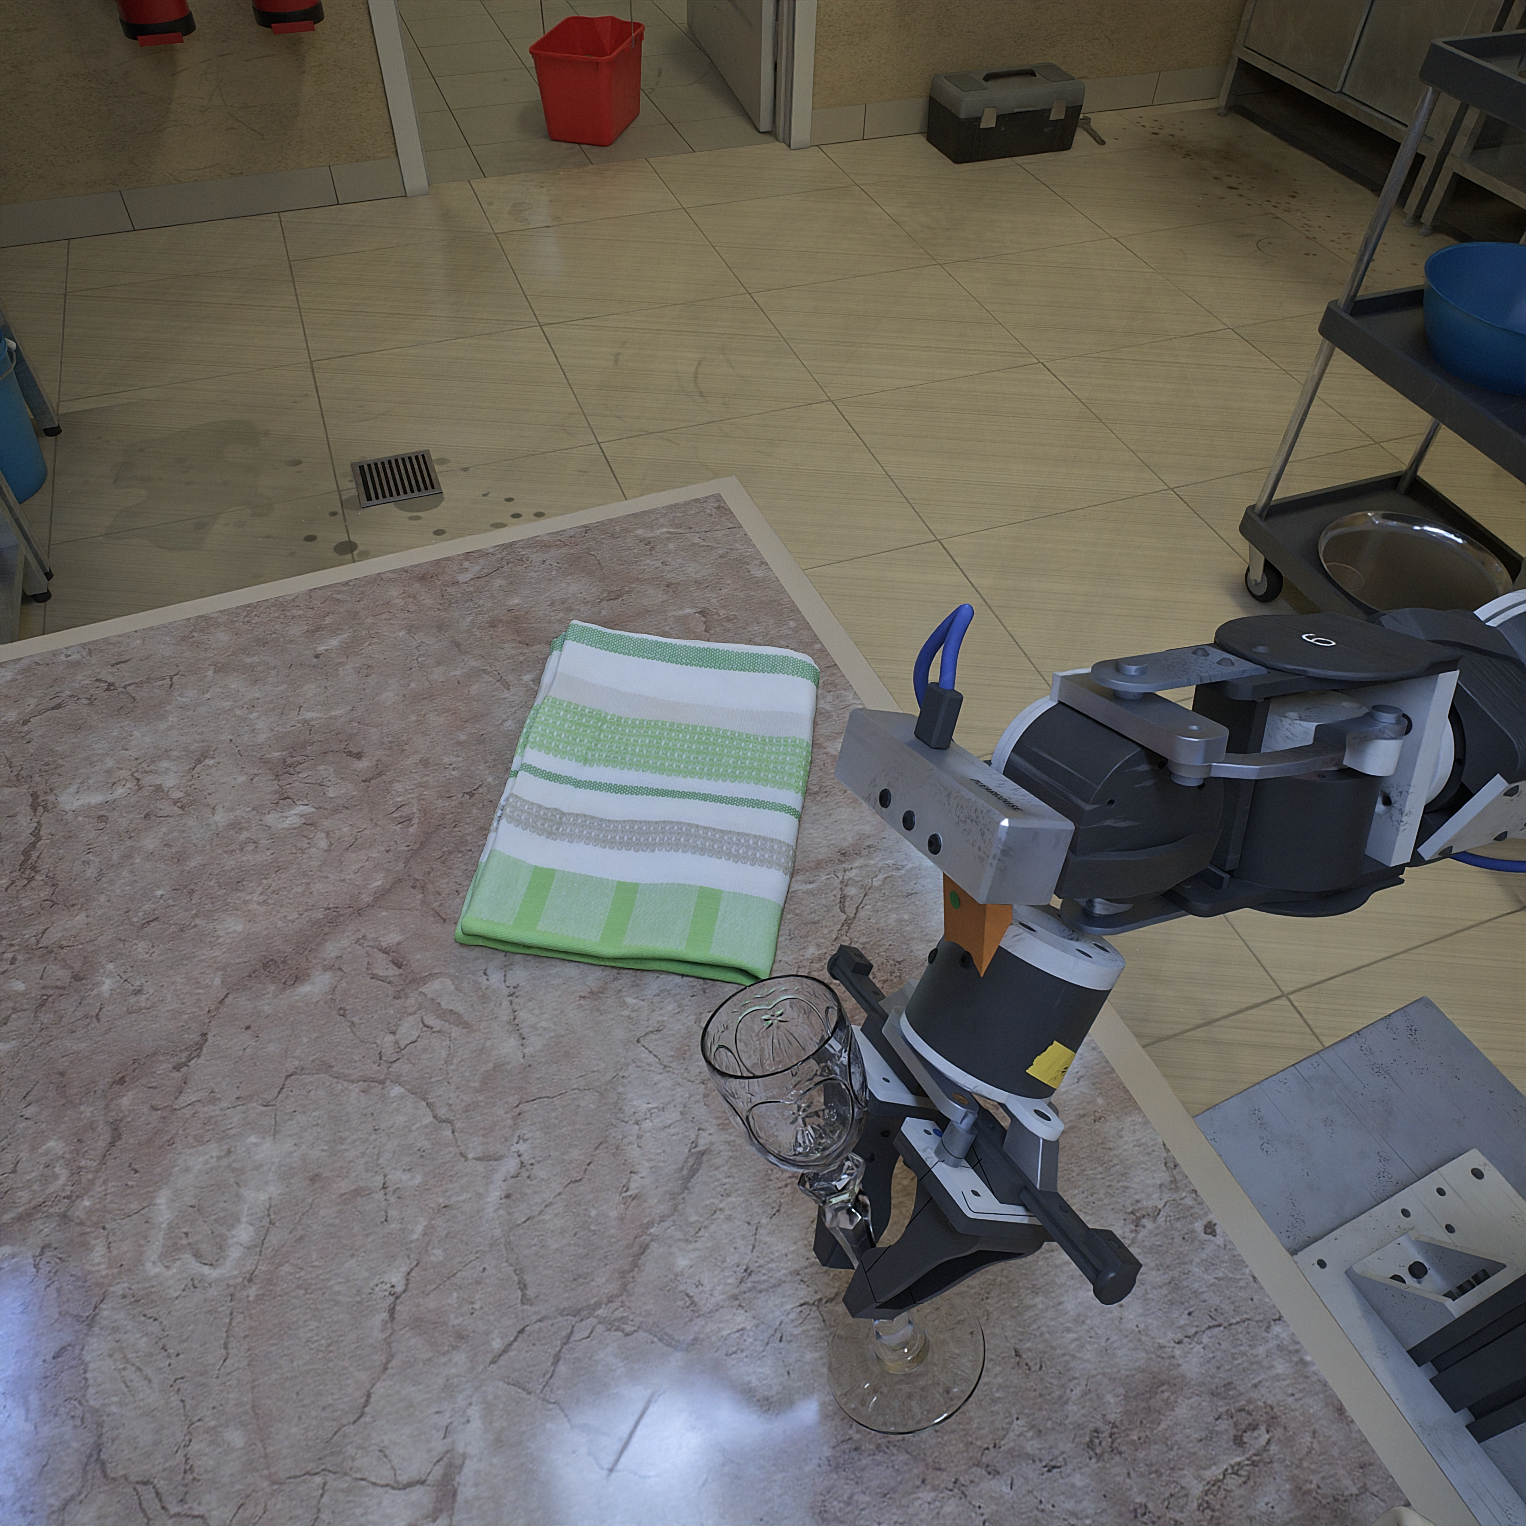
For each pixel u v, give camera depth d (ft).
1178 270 9.411
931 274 9.256
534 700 2.348
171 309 8.612
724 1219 1.656
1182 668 1.174
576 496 7.132
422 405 7.792
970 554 6.832
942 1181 1.170
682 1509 1.417
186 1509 1.403
